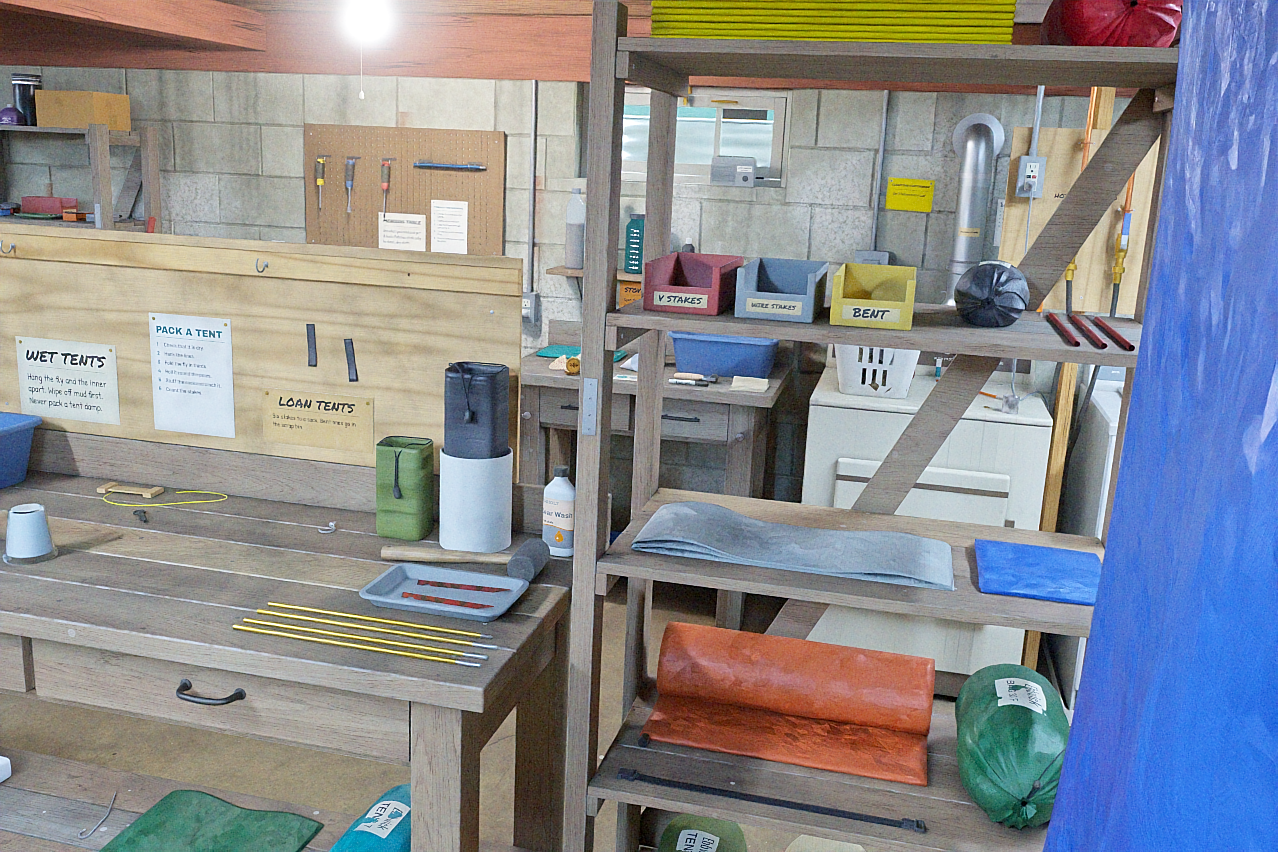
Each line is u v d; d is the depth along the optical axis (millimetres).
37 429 2570
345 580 2022
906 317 1665
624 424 3816
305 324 2352
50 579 1970
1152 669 360
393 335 2307
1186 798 280
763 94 4111
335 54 4377
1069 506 3734
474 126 4303
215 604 1895
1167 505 551
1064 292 3325
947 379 2045
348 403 2364
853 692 2069
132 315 2451
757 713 2150
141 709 1878
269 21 4416
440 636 1786
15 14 4685
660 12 1647
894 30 1576
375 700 1760
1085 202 1926
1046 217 3294
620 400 3801
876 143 3957
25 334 2530
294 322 2357
